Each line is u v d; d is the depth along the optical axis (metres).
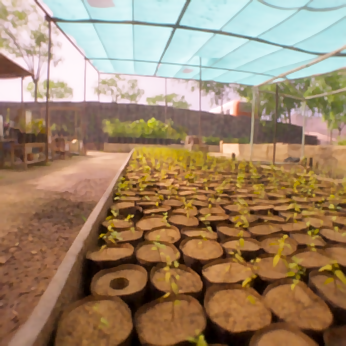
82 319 0.353
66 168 3.979
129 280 0.488
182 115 13.768
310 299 0.426
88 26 4.499
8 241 1.042
